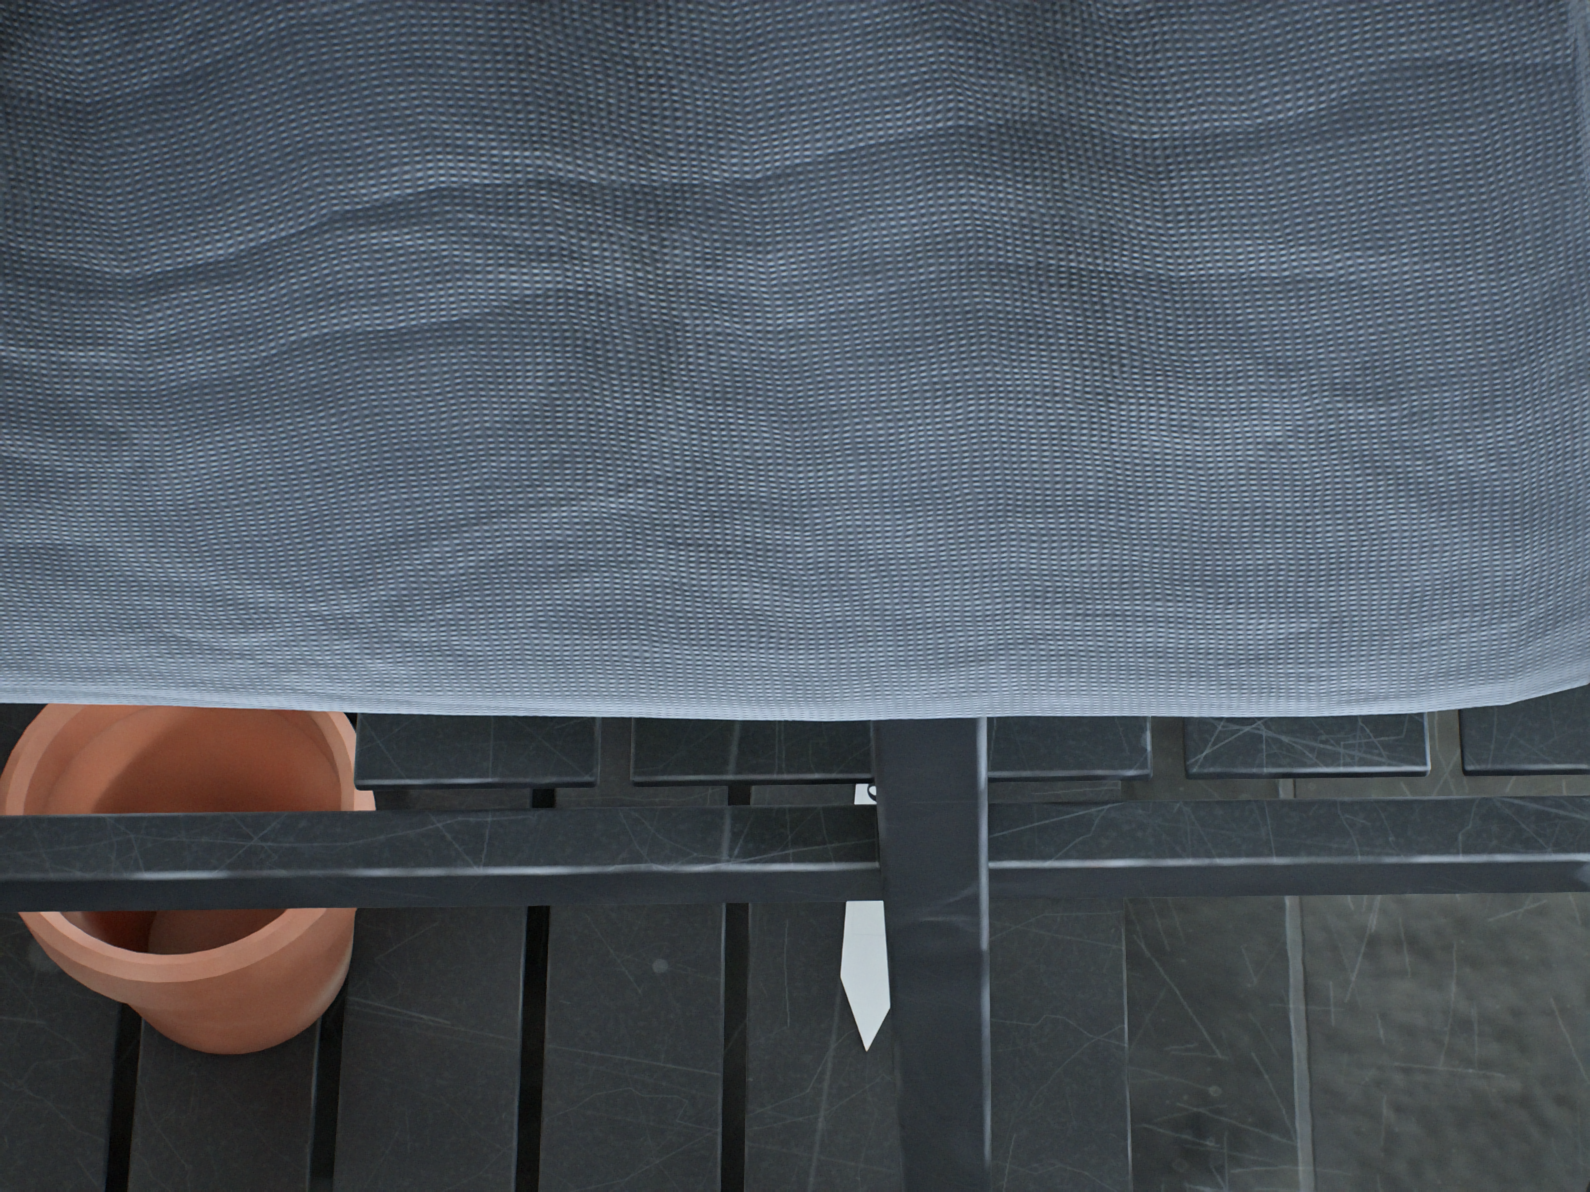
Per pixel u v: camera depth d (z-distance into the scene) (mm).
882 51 416
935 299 452
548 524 494
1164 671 517
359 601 506
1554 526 489
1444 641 509
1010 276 448
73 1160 1041
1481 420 467
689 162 429
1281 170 425
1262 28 407
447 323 461
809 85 418
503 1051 1052
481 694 528
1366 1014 1165
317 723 1001
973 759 726
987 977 813
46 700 537
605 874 775
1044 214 436
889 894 777
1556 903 1179
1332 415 464
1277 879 778
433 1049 1052
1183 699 525
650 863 774
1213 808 777
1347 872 775
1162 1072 1159
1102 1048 1049
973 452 477
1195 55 409
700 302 451
